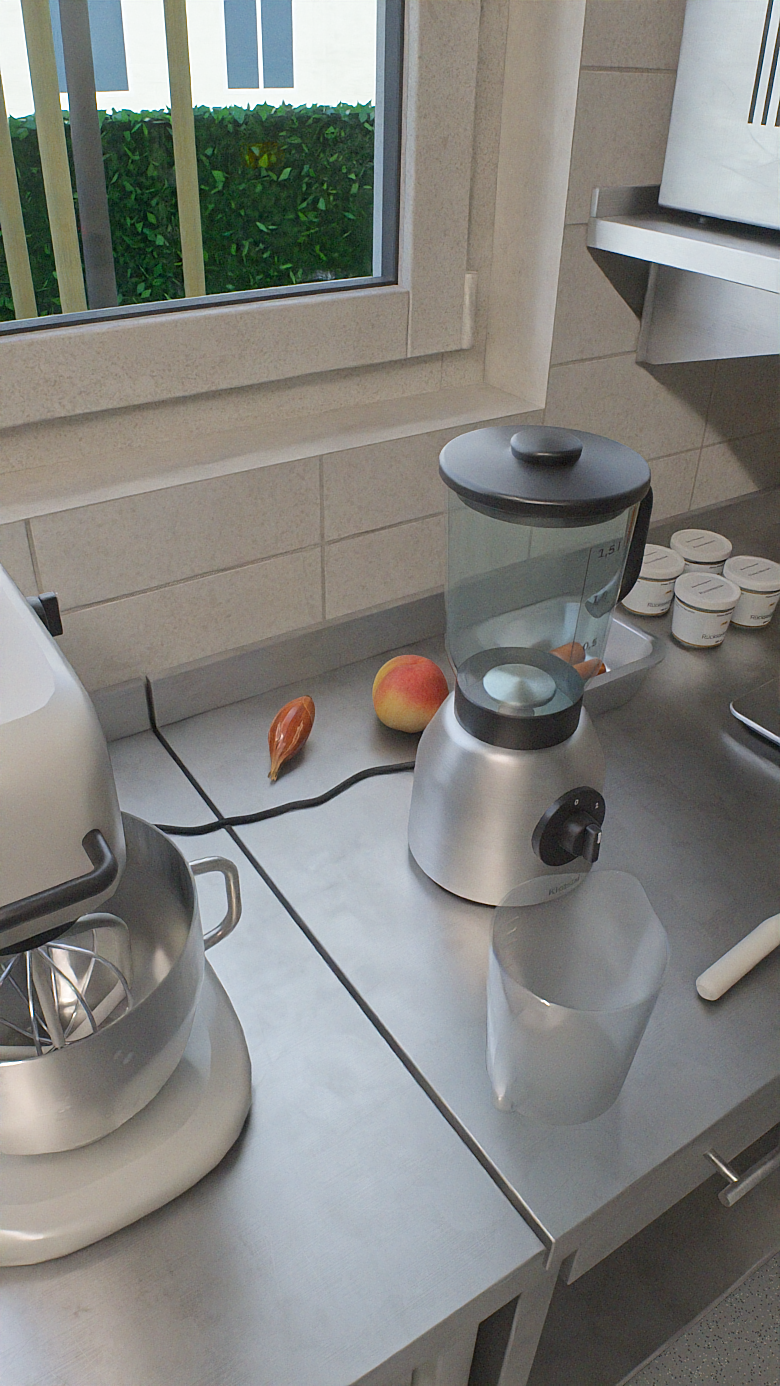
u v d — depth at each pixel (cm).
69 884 43.1
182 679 100.2
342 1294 55.9
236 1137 62.4
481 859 78.3
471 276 108.3
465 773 76.3
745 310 102.8
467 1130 64.9
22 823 43.5
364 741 100.5
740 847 88.5
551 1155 63.5
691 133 95.5
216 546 97.1
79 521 87.6
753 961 75.0
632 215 103.8
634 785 95.6
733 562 121.4
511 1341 75.6
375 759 98.1
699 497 137.6
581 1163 63.0
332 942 78.3
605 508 62.3
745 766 98.4
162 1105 62.0
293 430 104.3
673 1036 71.4
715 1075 68.7
